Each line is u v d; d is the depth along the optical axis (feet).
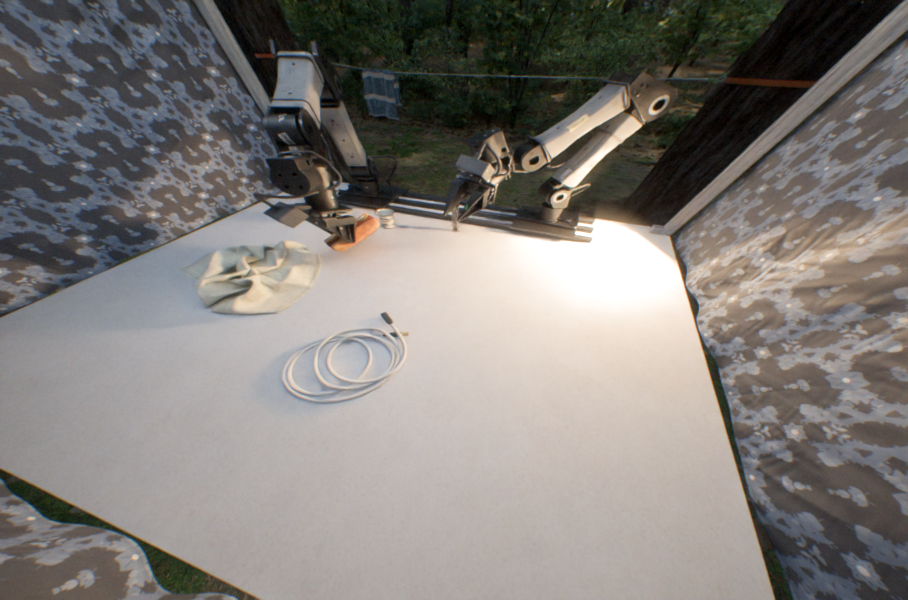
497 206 2.794
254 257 1.952
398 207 2.732
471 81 18.641
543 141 1.744
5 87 1.410
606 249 2.352
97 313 1.694
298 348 1.537
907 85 1.151
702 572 0.915
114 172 1.868
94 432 1.193
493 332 1.652
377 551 0.935
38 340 1.538
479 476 1.103
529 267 2.139
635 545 0.961
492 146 1.690
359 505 1.026
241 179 2.664
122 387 1.346
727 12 13.990
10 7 1.355
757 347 1.326
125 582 0.822
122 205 1.965
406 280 1.991
